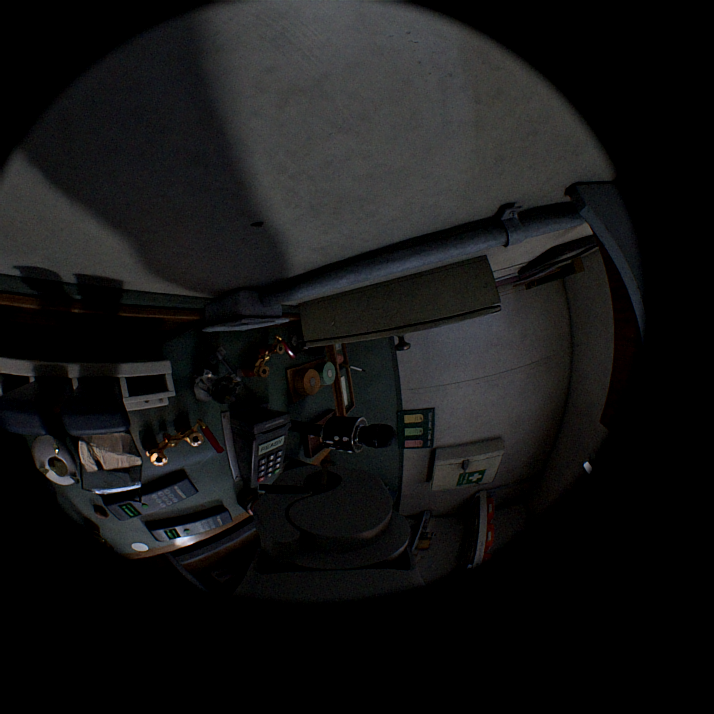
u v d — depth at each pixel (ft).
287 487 0.209
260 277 0.565
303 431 1.149
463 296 0.643
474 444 2.081
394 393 3.368
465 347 2.745
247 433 0.815
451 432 2.512
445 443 2.505
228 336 1.131
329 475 0.317
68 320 0.385
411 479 2.607
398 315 0.795
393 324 0.803
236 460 0.816
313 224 0.324
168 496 0.354
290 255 0.444
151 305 0.655
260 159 0.166
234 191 0.209
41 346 0.229
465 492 1.646
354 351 3.963
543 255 0.659
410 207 0.287
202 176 0.169
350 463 3.539
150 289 0.480
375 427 0.913
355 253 0.483
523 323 2.091
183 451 0.619
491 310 0.566
